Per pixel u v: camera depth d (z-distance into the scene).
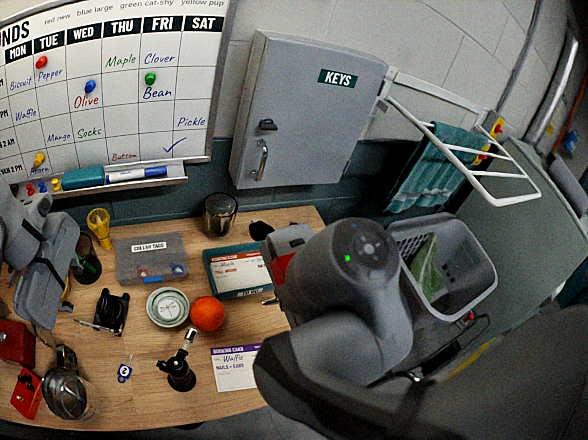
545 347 0.081
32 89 0.332
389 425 0.119
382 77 0.531
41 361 0.400
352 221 0.269
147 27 0.363
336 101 0.552
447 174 0.823
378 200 1.051
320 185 0.870
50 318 0.323
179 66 0.447
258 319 0.625
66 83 0.366
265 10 0.422
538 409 0.060
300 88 0.503
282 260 0.364
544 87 0.833
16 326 0.373
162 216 0.741
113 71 0.398
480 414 0.086
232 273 0.678
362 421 0.136
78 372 0.414
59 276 0.359
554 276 0.719
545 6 0.397
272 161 0.625
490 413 0.082
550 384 0.062
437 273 1.030
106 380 0.438
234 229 0.782
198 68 0.464
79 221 0.634
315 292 0.285
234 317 0.615
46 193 0.332
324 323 0.271
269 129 0.528
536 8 0.423
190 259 0.688
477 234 1.144
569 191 0.658
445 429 0.094
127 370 0.465
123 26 0.341
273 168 0.643
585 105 1.129
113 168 0.549
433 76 0.656
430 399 0.119
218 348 0.556
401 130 0.795
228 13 0.392
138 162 0.568
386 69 0.517
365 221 0.269
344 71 0.498
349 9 0.455
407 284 0.751
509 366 0.094
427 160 0.698
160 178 0.573
